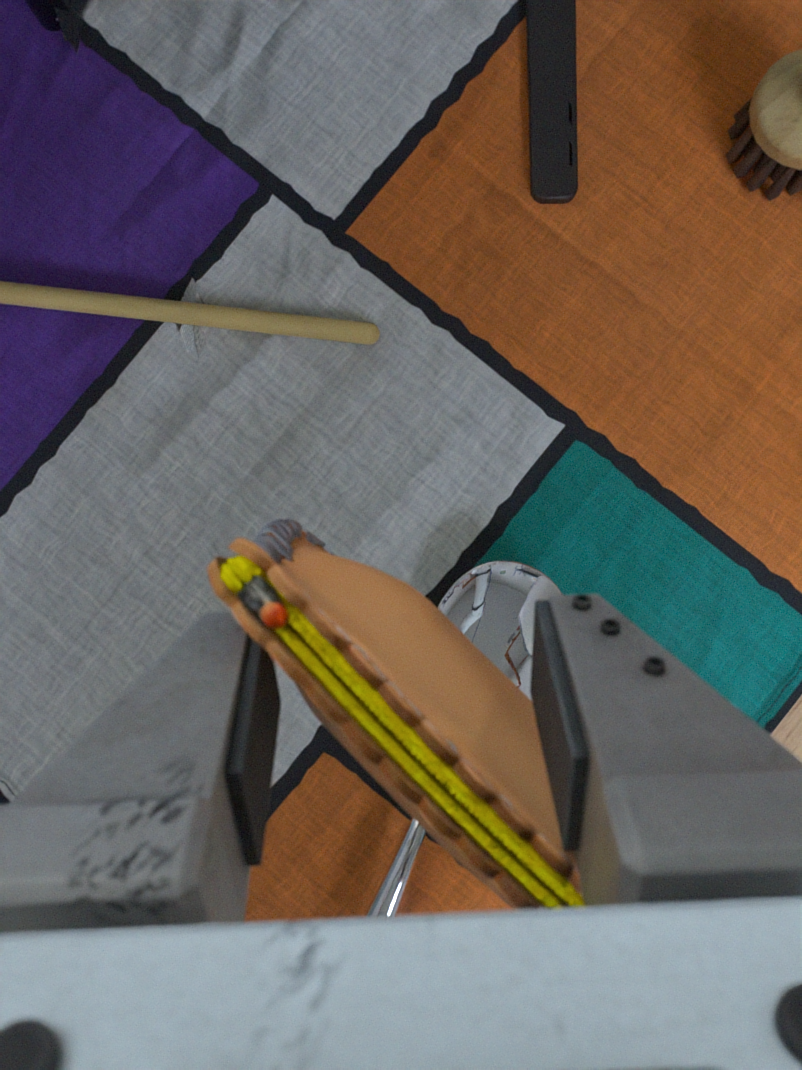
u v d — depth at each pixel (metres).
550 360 0.429
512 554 0.425
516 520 0.426
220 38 0.443
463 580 0.402
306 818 0.422
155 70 0.443
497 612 0.411
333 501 0.429
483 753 0.117
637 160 0.433
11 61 0.445
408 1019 0.068
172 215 0.439
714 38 0.435
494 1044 0.066
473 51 0.438
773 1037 0.066
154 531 0.431
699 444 0.425
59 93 0.444
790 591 0.420
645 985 0.069
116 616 0.429
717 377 0.426
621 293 0.430
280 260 0.436
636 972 0.070
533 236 0.433
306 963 0.072
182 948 0.074
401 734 0.111
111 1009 0.070
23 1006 0.070
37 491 0.434
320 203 0.437
